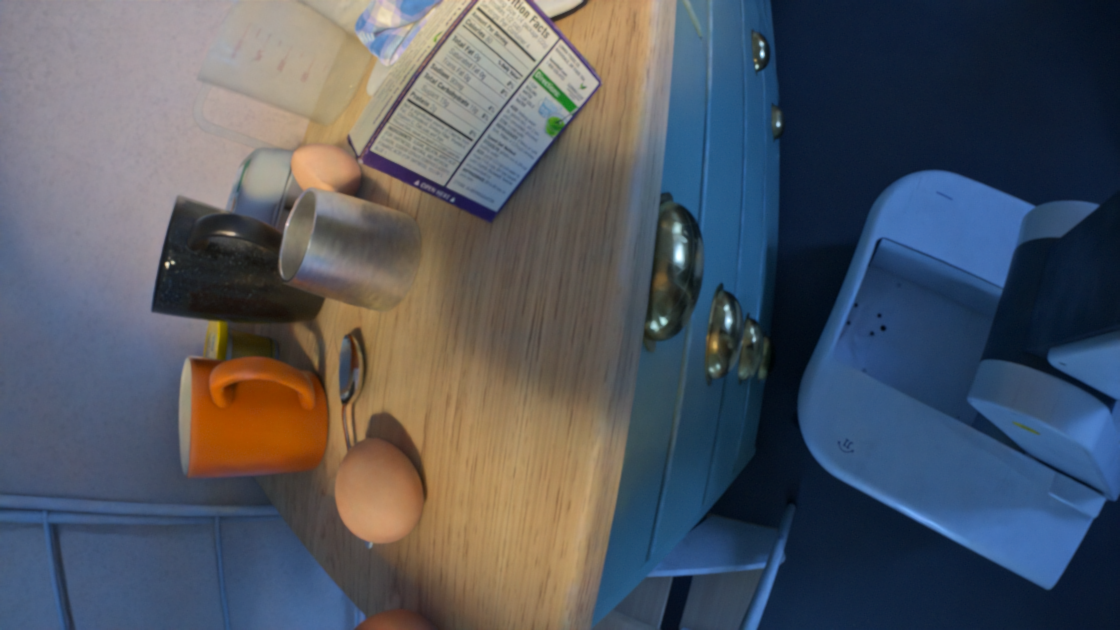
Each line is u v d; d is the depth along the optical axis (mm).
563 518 143
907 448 444
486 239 189
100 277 250
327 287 186
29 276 186
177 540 305
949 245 449
